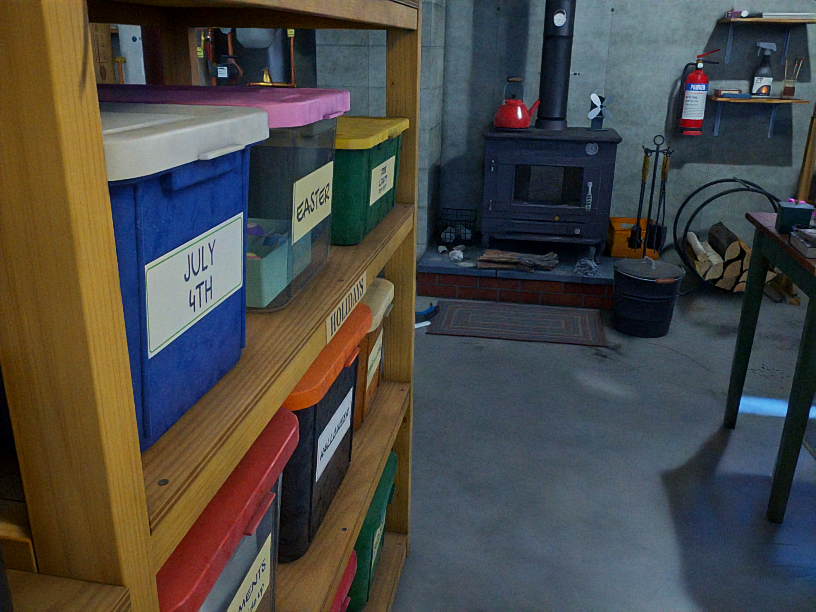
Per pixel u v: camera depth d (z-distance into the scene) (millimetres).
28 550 478
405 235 1458
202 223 612
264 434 840
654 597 1709
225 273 672
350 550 1166
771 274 3655
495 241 4175
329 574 1054
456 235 4200
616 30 3910
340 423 1183
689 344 3197
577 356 3052
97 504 454
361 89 3746
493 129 3771
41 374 429
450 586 1734
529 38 4002
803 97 3853
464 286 3703
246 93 980
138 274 522
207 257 629
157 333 561
